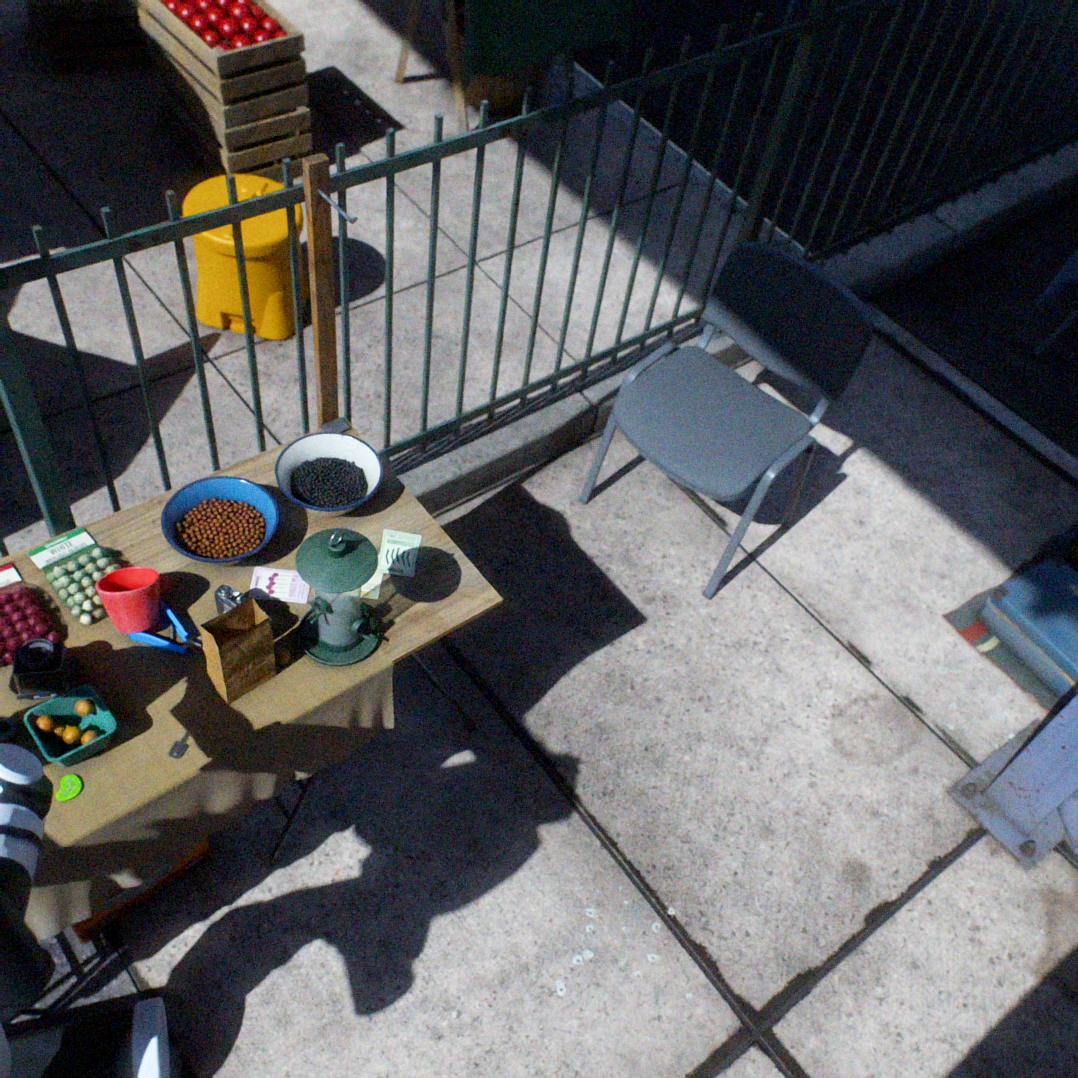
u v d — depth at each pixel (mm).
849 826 3038
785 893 2899
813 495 3767
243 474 2516
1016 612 3386
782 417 3279
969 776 3160
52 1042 2315
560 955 2726
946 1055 2721
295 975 2624
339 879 2766
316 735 2265
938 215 4620
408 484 3389
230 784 2181
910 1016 2761
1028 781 2975
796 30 3142
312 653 2249
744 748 3138
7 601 2207
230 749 2112
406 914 2736
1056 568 3508
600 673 3223
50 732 2059
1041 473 3970
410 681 3124
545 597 3361
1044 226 4888
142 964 2601
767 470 3133
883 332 4335
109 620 2247
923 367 4239
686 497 3685
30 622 2173
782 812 3035
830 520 3708
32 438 2416
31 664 2056
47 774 2044
